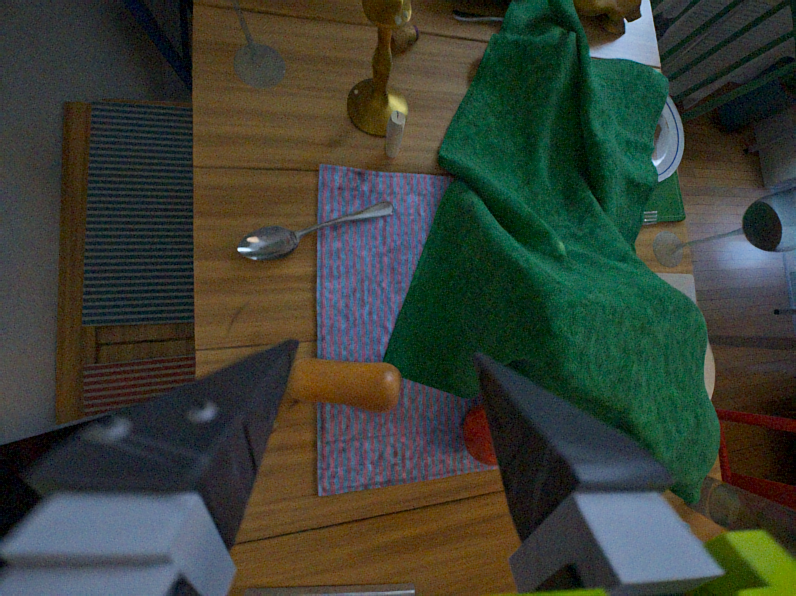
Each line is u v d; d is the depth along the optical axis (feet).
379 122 1.148
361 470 1.044
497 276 0.904
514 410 0.255
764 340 2.425
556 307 0.707
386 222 1.144
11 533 1.177
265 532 0.977
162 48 2.388
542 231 1.065
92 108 1.749
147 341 1.855
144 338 1.797
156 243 1.756
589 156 1.253
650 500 0.182
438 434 1.111
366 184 1.142
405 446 1.082
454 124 1.243
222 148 1.060
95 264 1.682
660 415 0.734
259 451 0.232
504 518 1.147
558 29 1.178
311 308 1.072
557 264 0.975
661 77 1.395
